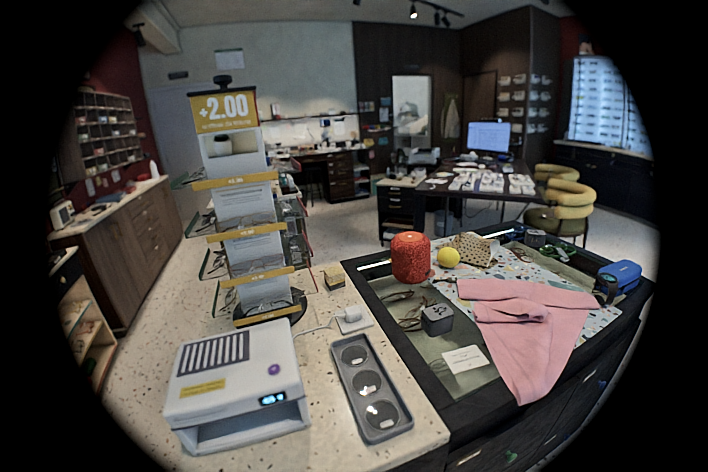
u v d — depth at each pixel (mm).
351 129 4846
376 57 4537
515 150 4300
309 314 718
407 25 4504
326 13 3805
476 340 733
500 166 2838
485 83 4568
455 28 4770
